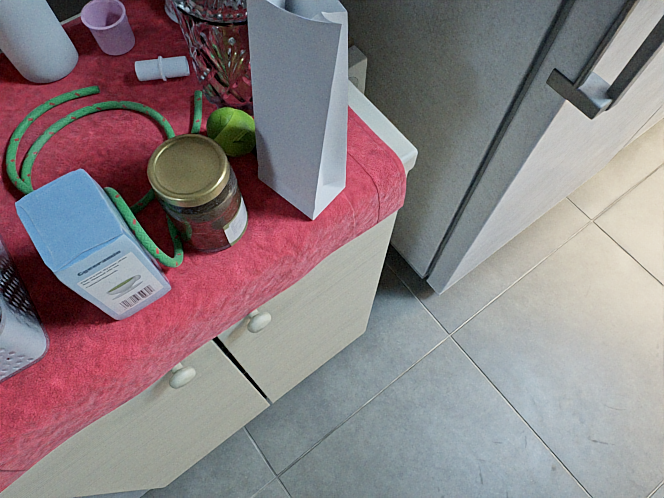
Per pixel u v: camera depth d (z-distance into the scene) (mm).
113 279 429
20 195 553
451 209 1099
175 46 638
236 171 569
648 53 577
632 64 599
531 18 652
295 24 338
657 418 1378
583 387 1406
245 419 1218
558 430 1362
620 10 557
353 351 1437
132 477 931
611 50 644
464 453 1336
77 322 499
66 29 645
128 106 593
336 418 1366
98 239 390
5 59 625
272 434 1349
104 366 487
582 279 1530
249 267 527
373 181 568
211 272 519
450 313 1484
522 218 1321
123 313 487
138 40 640
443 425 1363
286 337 872
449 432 1356
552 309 1492
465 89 834
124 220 452
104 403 522
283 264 551
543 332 1465
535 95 719
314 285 745
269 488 1299
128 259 420
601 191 1648
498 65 744
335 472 1315
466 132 898
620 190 1650
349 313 1054
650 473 1325
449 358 1432
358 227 608
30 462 520
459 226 1114
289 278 585
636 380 1416
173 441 923
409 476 1313
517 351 1443
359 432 1353
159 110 600
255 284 546
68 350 487
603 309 1494
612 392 1402
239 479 1307
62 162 570
